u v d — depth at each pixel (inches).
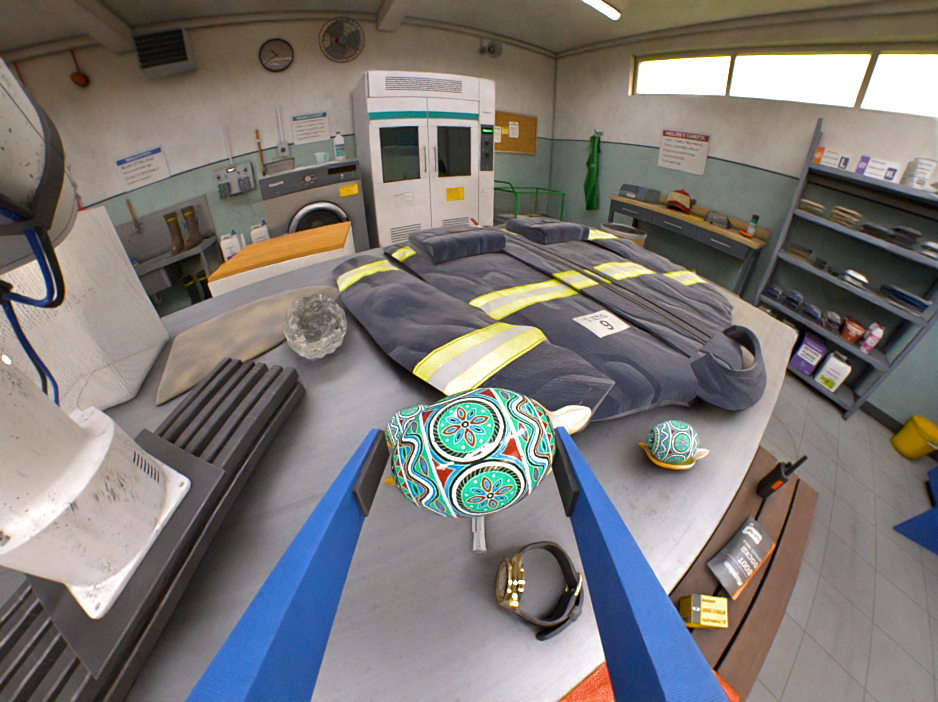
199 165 63.51
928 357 28.82
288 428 11.19
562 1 54.99
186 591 4.97
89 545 3.00
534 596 6.43
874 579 17.28
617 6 51.87
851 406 43.41
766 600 13.12
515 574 5.91
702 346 13.95
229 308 21.15
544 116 121.72
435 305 17.68
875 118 25.61
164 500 5.62
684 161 80.70
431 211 98.33
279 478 9.16
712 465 9.33
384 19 60.00
